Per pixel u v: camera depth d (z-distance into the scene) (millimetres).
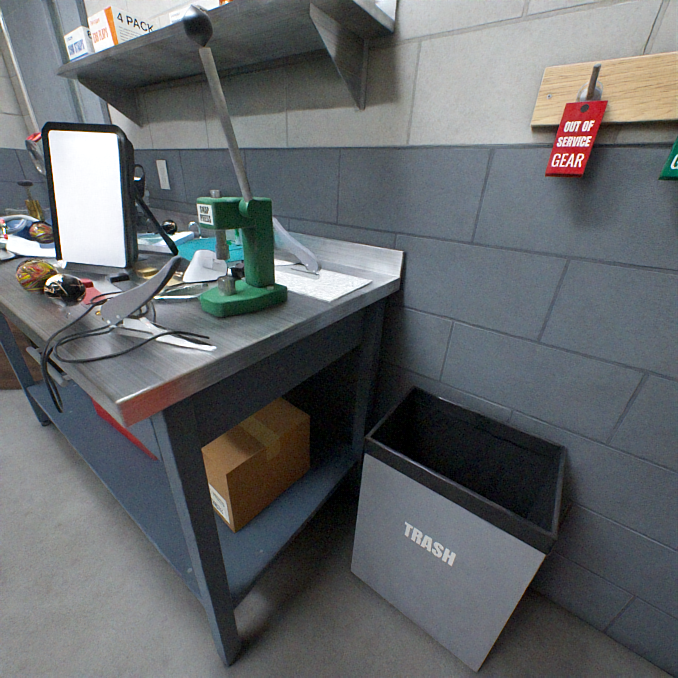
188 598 941
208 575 616
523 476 857
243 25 710
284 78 908
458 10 635
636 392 677
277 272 859
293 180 1011
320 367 805
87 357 439
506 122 650
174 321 558
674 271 582
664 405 656
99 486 1257
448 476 1007
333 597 961
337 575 1015
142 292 449
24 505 1172
